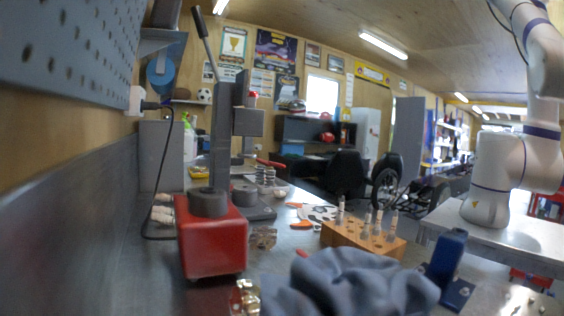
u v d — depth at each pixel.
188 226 0.264
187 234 0.263
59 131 0.146
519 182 0.406
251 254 0.380
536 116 0.355
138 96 0.468
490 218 0.458
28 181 0.078
